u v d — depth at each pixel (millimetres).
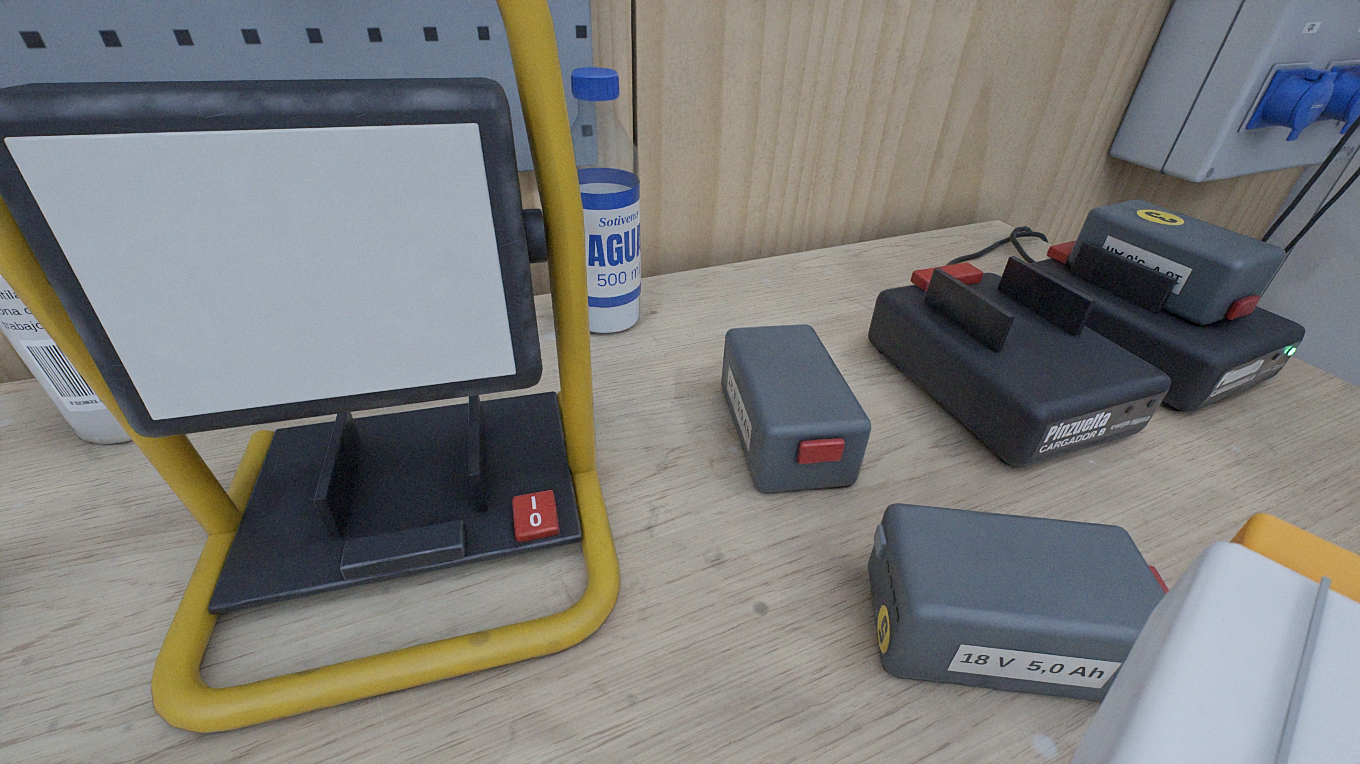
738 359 429
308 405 258
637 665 303
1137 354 495
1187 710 71
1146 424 445
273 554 327
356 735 272
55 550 345
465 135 223
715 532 373
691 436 443
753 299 614
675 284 634
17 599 320
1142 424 442
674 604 332
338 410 264
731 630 320
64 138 192
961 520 313
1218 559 88
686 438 441
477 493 347
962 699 296
